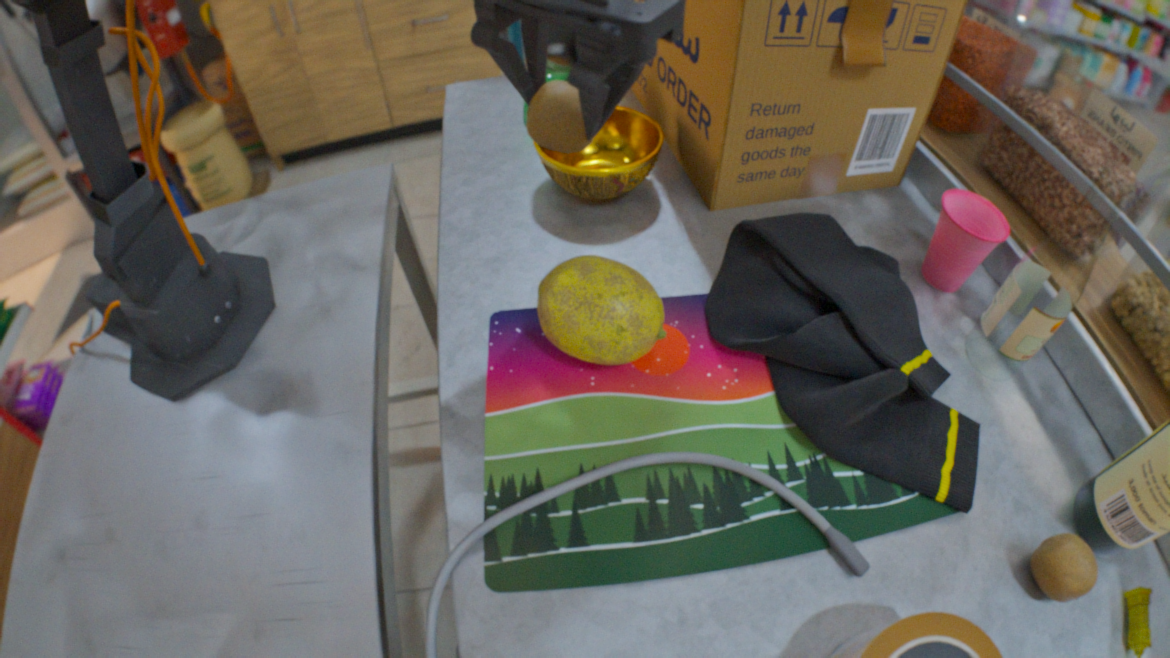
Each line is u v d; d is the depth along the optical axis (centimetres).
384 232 57.6
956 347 38.8
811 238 41.5
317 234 57.5
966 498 29.3
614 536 29.8
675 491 31.6
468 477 32.6
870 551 28.7
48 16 18.9
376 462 40.3
